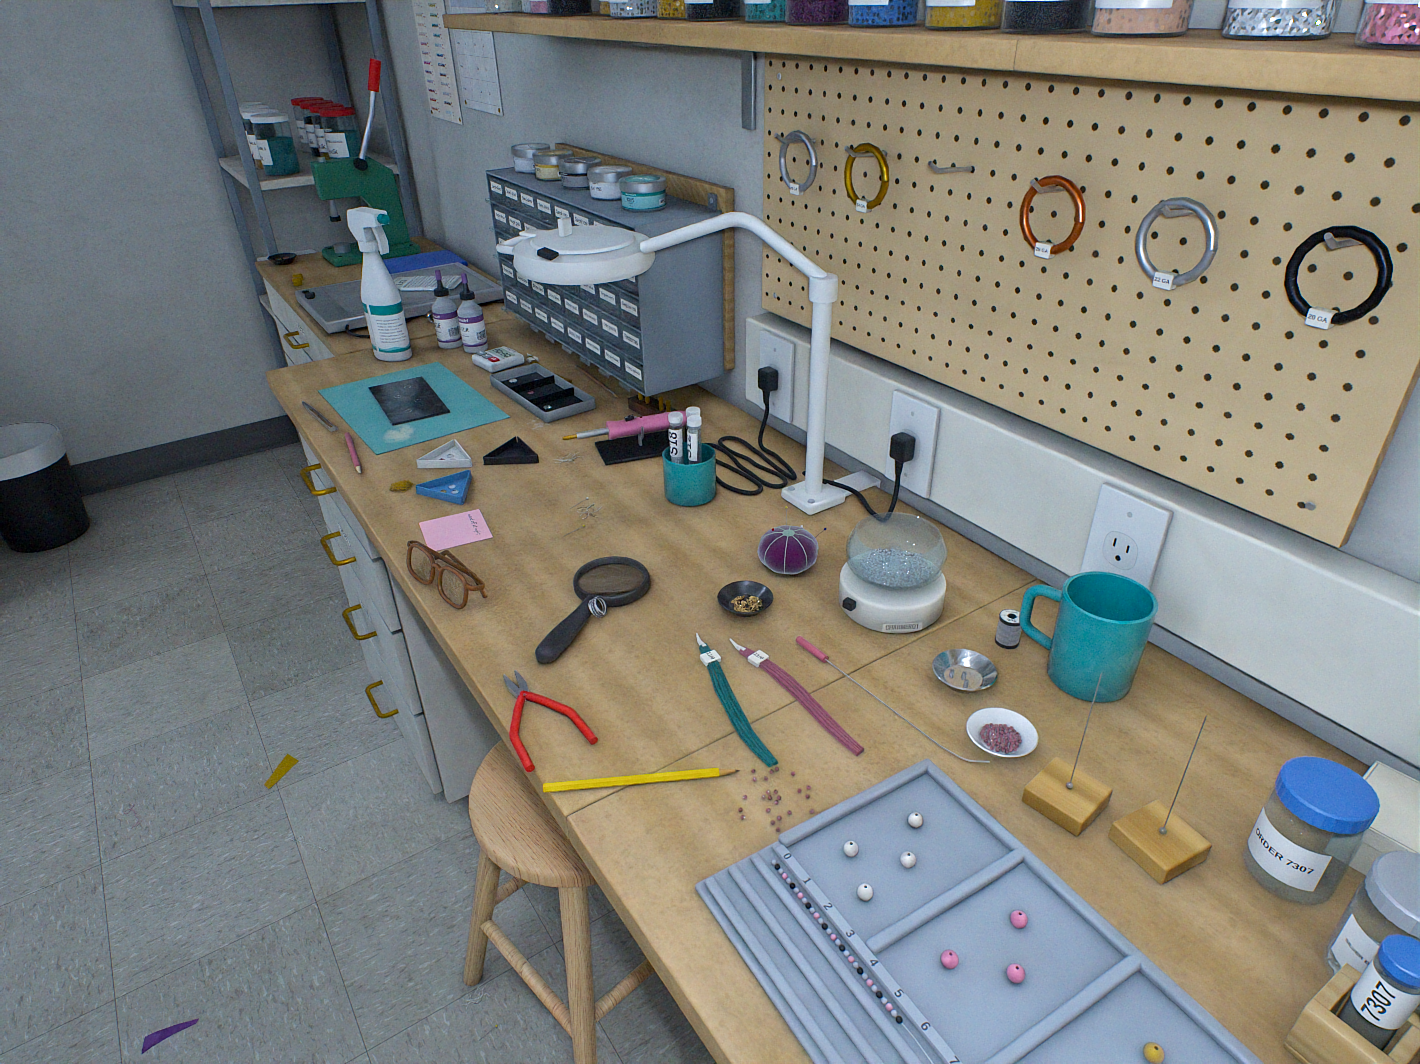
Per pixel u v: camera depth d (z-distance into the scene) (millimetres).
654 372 1327
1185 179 711
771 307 1220
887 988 581
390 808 1701
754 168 1206
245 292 2798
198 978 1417
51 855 1625
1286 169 649
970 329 941
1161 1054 536
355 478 1221
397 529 1104
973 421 960
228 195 2624
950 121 880
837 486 1158
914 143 926
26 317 2517
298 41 2590
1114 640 774
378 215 1457
